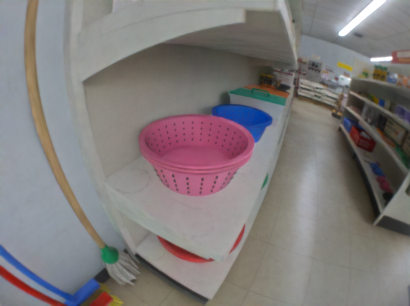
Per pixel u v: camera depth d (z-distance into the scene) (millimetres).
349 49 5092
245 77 1184
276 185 1254
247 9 97
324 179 1323
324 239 801
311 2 2473
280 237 856
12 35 109
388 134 1124
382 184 977
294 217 979
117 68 345
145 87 449
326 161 1596
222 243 290
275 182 1285
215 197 392
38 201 285
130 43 165
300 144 1900
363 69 1791
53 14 170
